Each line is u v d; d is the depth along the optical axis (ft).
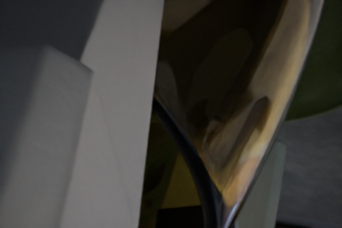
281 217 2.332
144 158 0.174
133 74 0.167
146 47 0.187
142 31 0.182
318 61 1.343
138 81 0.173
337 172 1.846
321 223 2.312
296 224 2.365
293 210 2.155
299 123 1.646
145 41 0.186
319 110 1.367
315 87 1.369
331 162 1.799
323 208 2.093
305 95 1.390
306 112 1.391
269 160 1.719
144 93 0.180
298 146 1.754
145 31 0.187
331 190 1.961
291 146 1.762
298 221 2.336
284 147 1.746
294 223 2.360
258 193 1.680
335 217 2.141
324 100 1.356
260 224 1.656
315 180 1.920
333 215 2.130
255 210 1.663
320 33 1.275
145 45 0.185
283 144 1.747
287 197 2.069
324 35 1.278
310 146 1.741
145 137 0.177
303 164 1.843
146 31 0.188
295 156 1.809
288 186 1.994
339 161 1.785
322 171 1.859
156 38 0.204
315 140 1.707
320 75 1.352
